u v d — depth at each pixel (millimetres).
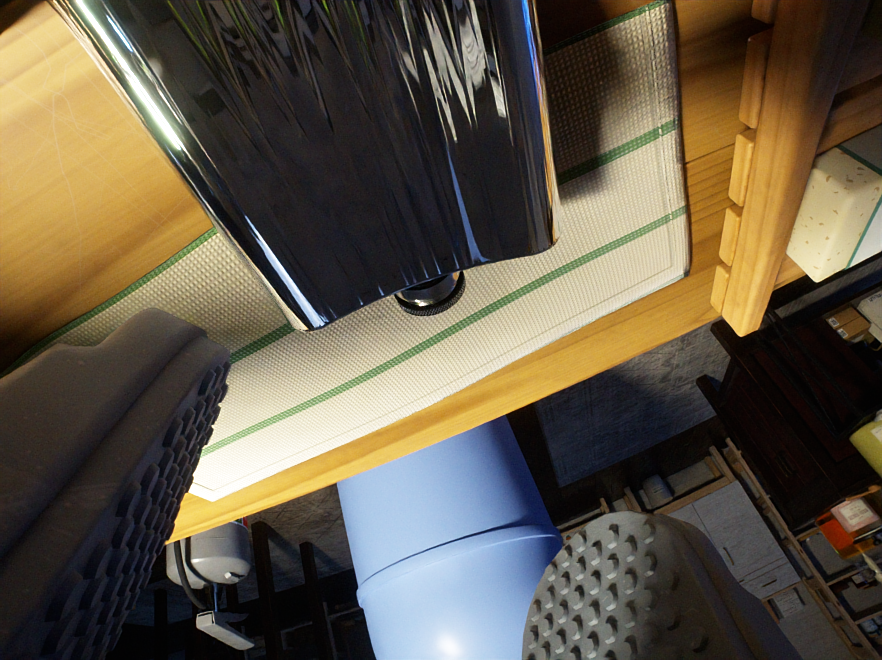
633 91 152
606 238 204
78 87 108
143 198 136
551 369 277
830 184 164
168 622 3301
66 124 113
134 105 91
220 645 3703
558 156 165
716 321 2078
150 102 90
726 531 3218
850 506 1571
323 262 138
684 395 2603
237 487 273
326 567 3088
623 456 3048
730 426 2268
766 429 1984
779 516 3150
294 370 211
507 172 126
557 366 277
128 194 134
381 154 118
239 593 3106
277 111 103
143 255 151
